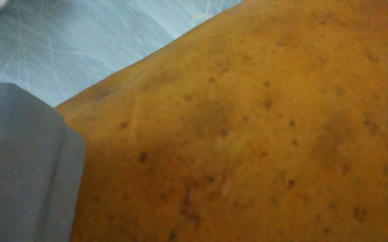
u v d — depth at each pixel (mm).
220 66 142
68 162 119
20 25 589
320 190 130
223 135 135
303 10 147
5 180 109
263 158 132
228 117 136
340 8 147
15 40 605
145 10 505
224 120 136
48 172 114
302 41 142
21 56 615
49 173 114
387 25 145
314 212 129
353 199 130
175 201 133
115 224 134
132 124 140
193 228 131
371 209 130
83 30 552
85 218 136
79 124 147
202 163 134
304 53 140
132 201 134
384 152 132
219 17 154
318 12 147
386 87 137
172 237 131
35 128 119
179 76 144
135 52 537
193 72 143
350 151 132
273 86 137
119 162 138
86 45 561
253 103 136
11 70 636
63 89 613
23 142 116
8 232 103
